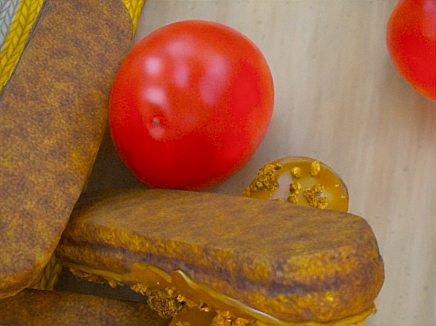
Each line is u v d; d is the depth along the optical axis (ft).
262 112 1.032
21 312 0.932
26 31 1.237
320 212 0.803
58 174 0.957
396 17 1.098
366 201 1.119
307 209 0.822
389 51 1.117
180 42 0.979
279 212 0.830
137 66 0.981
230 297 0.761
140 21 1.262
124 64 1.010
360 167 1.143
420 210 1.112
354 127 1.172
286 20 1.260
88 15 1.117
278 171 1.032
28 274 0.875
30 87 1.000
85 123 1.018
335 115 1.182
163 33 1.003
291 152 1.155
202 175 0.994
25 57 1.018
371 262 0.712
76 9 1.110
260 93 1.024
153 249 0.845
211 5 1.275
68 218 0.940
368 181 1.133
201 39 0.989
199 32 1.002
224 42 1.004
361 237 0.712
